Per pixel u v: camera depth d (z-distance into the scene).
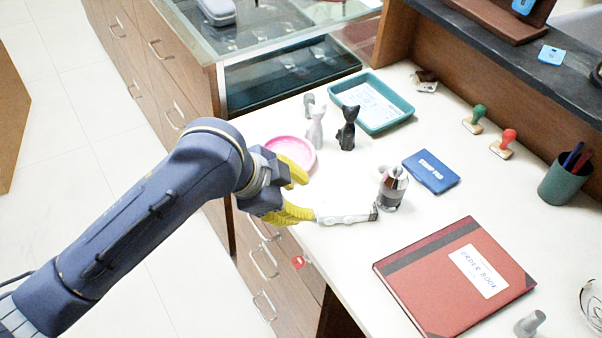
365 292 0.783
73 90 2.294
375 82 1.145
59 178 1.911
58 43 2.562
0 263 1.640
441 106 1.120
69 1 2.870
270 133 1.038
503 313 0.766
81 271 0.546
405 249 0.823
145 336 1.483
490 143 1.039
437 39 1.139
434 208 0.909
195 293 1.588
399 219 0.888
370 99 1.116
